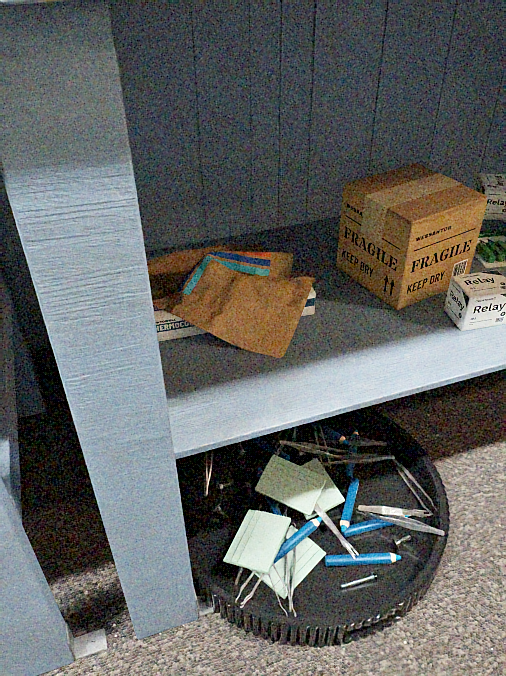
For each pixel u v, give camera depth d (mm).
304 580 880
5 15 347
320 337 845
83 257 455
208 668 799
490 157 1275
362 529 934
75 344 500
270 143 1083
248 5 934
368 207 865
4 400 751
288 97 1043
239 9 931
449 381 779
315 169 1147
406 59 1076
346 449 1079
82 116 395
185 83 970
